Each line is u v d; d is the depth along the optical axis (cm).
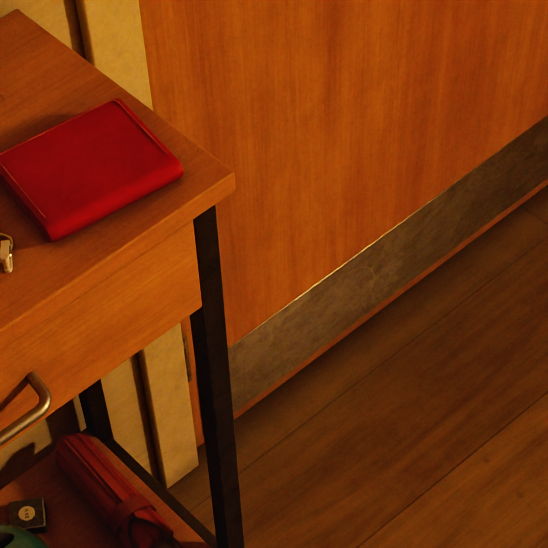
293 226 165.2
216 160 99.1
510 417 184.8
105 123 99.8
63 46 107.8
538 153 197.0
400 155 171.4
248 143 148.1
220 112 141.3
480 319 194.6
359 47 150.5
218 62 135.9
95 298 98.1
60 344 98.9
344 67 151.0
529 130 190.5
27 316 92.8
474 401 186.8
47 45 108.0
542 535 174.2
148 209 96.9
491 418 185.0
